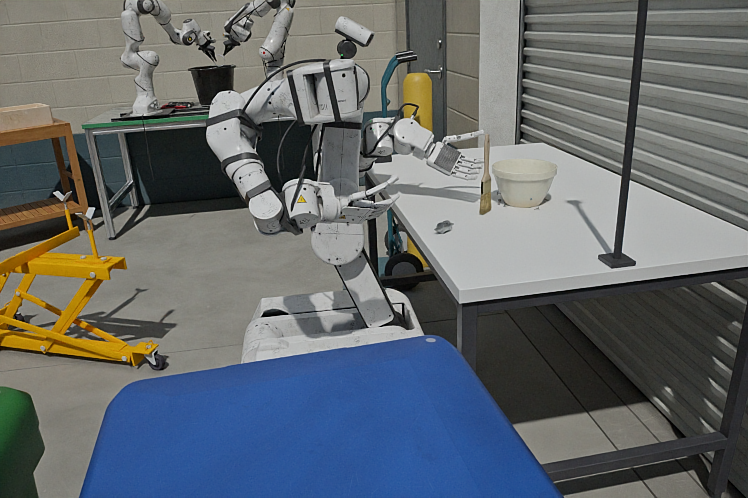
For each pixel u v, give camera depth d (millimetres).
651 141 1900
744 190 1520
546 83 2634
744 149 1521
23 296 2582
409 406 671
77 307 2446
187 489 563
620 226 1280
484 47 2752
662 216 1596
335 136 1659
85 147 4479
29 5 4080
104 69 4308
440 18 3329
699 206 1699
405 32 4259
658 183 1883
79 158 4501
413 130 1722
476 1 2714
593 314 2427
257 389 716
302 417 661
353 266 1808
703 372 1764
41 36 4163
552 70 2540
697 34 1648
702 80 1650
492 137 2914
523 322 2638
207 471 586
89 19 4177
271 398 698
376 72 4634
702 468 1742
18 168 4452
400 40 4458
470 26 2835
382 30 4529
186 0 4235
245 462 596
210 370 781
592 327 2446
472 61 2860
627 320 2172
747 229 1521
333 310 2017
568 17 2349
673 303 1879
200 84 4021
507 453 603
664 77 1817
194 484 569
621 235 1287
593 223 1569
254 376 750
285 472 580
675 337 1872
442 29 3270
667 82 1805
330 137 1658
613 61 2065
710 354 1723
